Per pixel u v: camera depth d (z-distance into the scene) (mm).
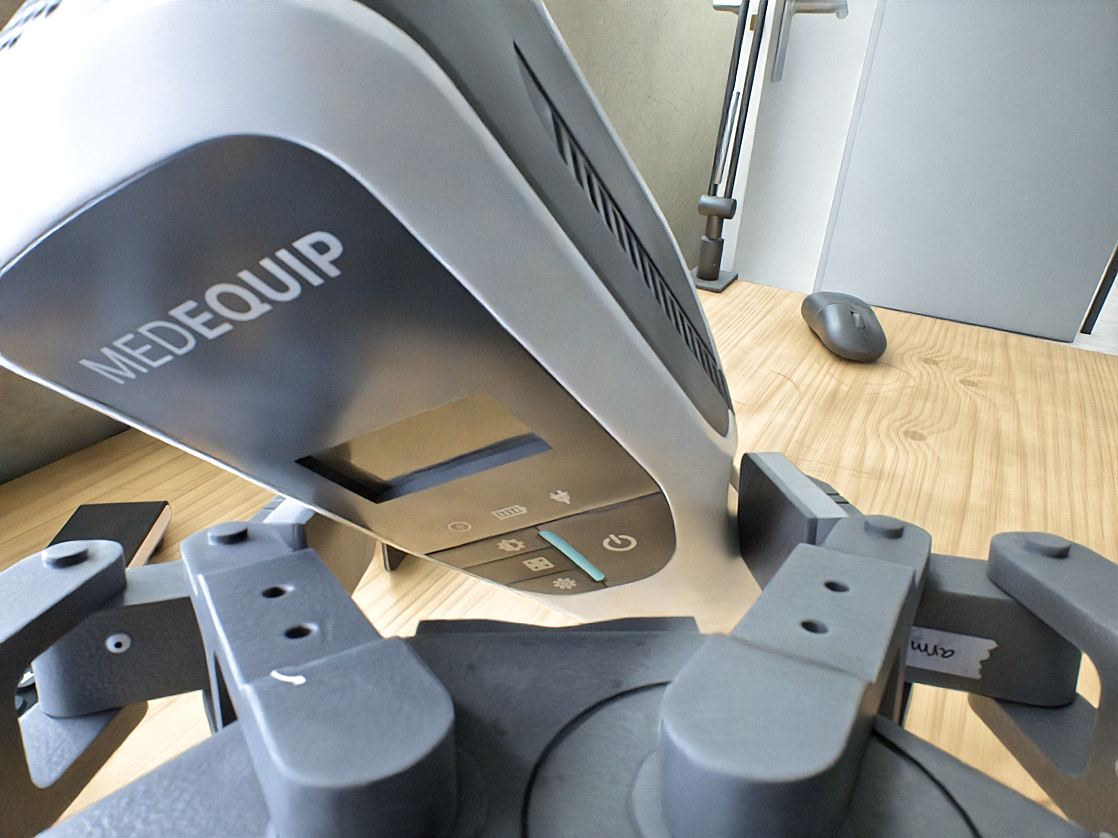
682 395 92
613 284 78
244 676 56
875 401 537
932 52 2407
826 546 90
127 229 57
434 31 55
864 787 51
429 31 55
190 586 85
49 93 51
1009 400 545
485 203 60
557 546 118
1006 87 2348
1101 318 2818
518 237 63
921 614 90
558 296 70
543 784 52
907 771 53
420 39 53
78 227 57
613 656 68
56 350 70
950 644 89
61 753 82
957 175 2522
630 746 56
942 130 2487
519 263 65
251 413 81
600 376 80
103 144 52
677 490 103
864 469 453
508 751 55
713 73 1230
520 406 82
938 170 2544
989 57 2337
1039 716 86
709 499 113
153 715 279
